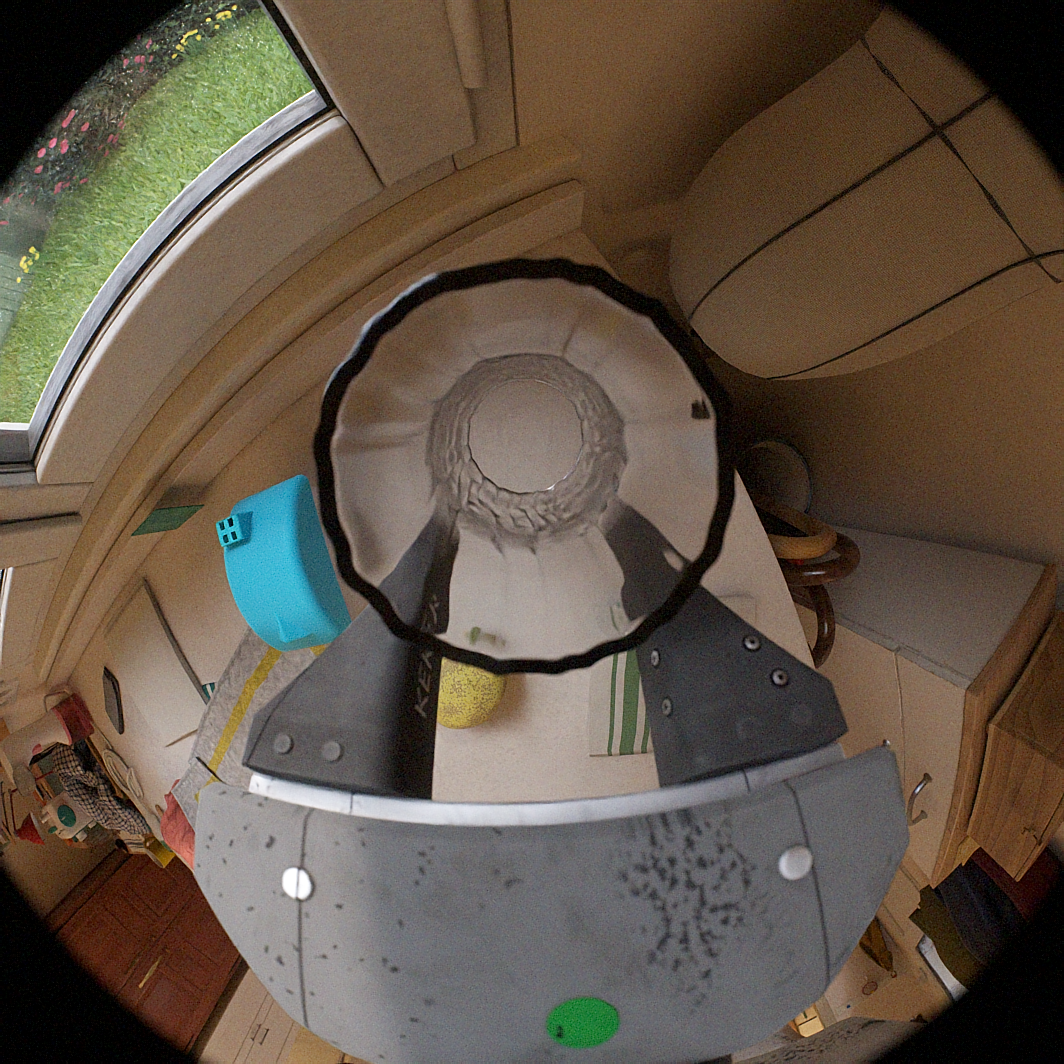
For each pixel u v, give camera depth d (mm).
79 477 174
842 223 127
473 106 150
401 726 70
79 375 127
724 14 84
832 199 121
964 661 266
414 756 72
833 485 731
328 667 77
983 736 222
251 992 900
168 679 371
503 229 274
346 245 214
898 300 138
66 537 187
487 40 100
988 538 345
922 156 62
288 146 113
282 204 139
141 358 154
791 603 359
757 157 144
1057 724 115
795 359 241
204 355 219
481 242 278
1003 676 214
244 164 110
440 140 155
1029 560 263
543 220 285
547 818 62
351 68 80
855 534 672
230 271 157
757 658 72
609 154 245
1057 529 200
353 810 62
